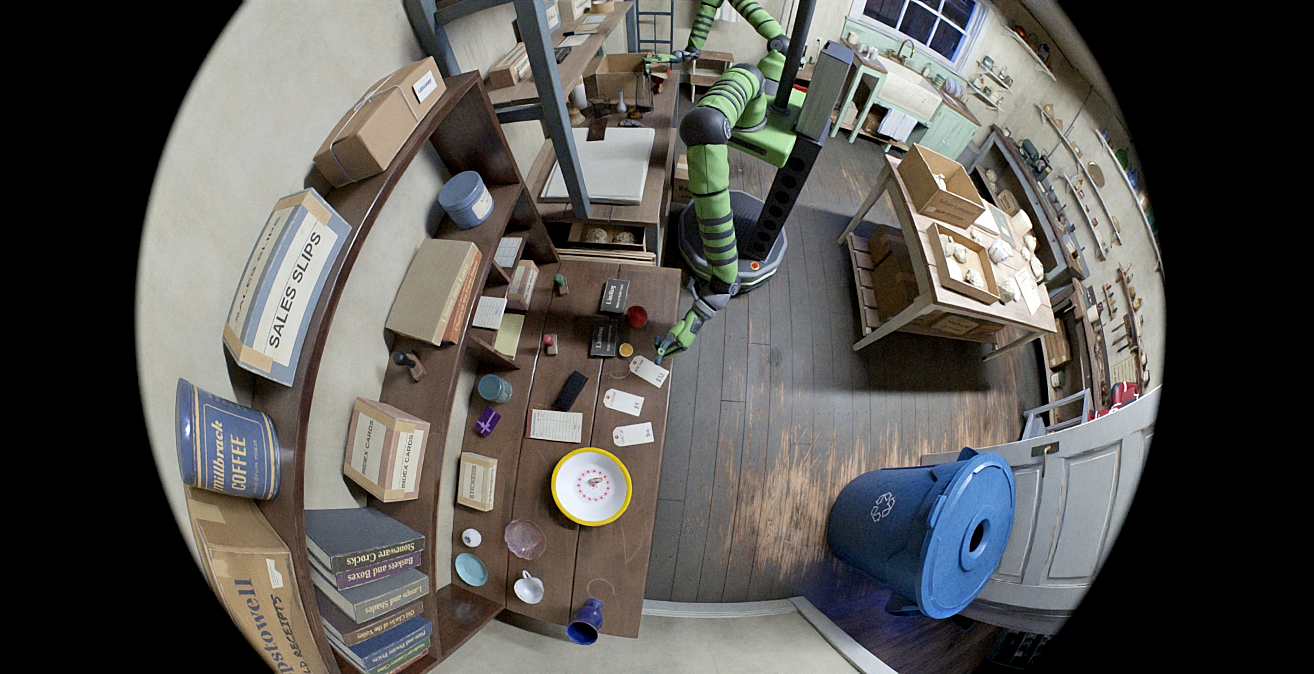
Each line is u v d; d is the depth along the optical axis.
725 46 2.312
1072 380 1.083
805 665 0.584
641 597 0.683
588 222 1.082
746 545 1.340
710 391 1.656
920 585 0.527
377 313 0.513
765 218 1.373
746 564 1.298
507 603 0.656
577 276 1.057
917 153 1.048
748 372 1.688
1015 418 1.404
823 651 0.647
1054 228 1.154
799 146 0.963
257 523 0.105
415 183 0.563
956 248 1.017
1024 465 0.608
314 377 0.228
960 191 1.099
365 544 0.278
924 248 1.055
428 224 0.642
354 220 0.291
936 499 0.664
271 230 0.188
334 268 0.263
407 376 0.537
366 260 0.464
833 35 1.874
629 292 1.031
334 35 0.183
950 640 0.707
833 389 1.633
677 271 1.056
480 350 0.772
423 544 0.407
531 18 0.404
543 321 0.999
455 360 0.551
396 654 0.199
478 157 0.629
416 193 0.575
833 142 2.451
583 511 0.763
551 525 0.767
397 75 0.310
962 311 1.065
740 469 1.498
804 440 1.537
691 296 1.860
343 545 0.235
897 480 1.049
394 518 0.424
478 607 0.585
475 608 0.574
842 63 0.621
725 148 0.582
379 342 0.523
